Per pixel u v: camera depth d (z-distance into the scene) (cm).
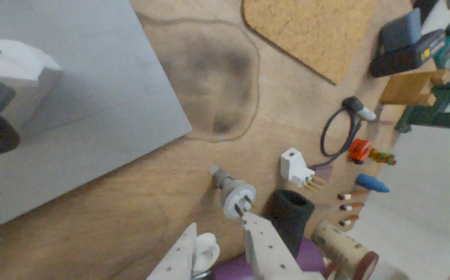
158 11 10.8
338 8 18.9
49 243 12.0
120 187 13.1
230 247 23.7
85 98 9.0
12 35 7.4
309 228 37.3
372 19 23.5
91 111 9.3
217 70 14.2
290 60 18.2
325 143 28.7
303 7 16.3
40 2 7.5
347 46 22.1
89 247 13.4
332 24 19.2
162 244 17.1
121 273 15.7
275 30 15.5
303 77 20.2
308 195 31.9
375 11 23.2
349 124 31.0
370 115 30.4
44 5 7.5
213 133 16.0
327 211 39.9
